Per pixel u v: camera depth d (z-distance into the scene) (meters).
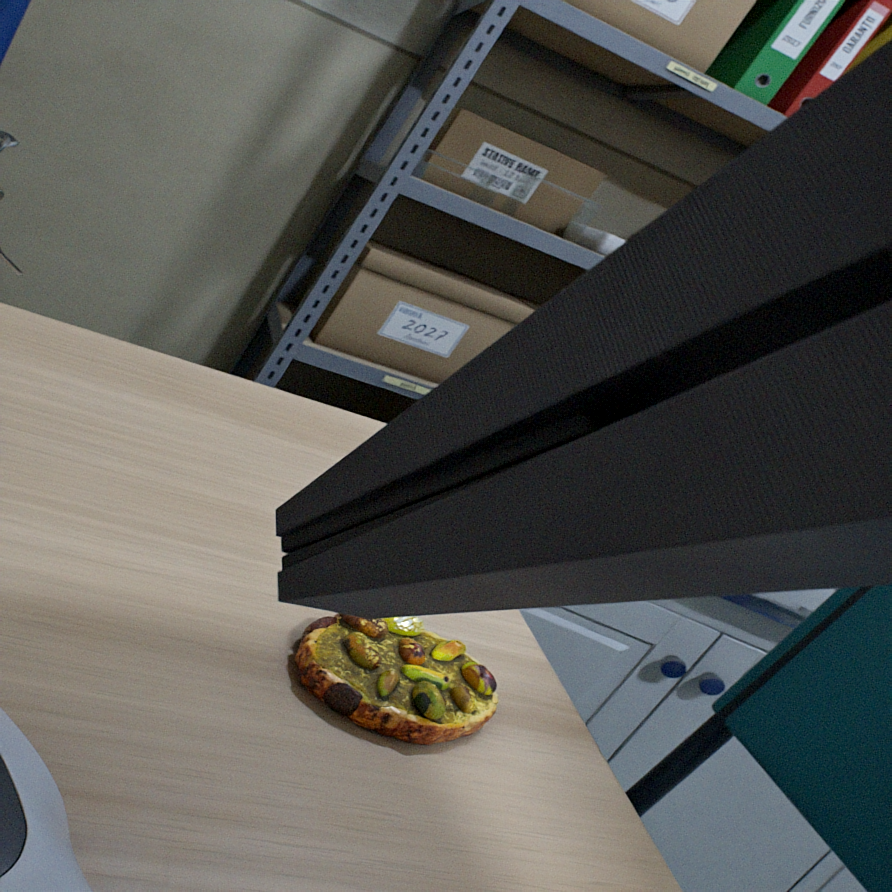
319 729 0.281
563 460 0.064
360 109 1.987
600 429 0.063
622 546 0.058
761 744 0.619
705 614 1.148
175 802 0.229
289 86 1.940
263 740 0.265
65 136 1.904
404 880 0.234
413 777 0.276
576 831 0.283
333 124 1.991
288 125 1.975
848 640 0.612
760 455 0.054
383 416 2.331
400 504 0.077
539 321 0.072
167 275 2.071
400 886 0.231
